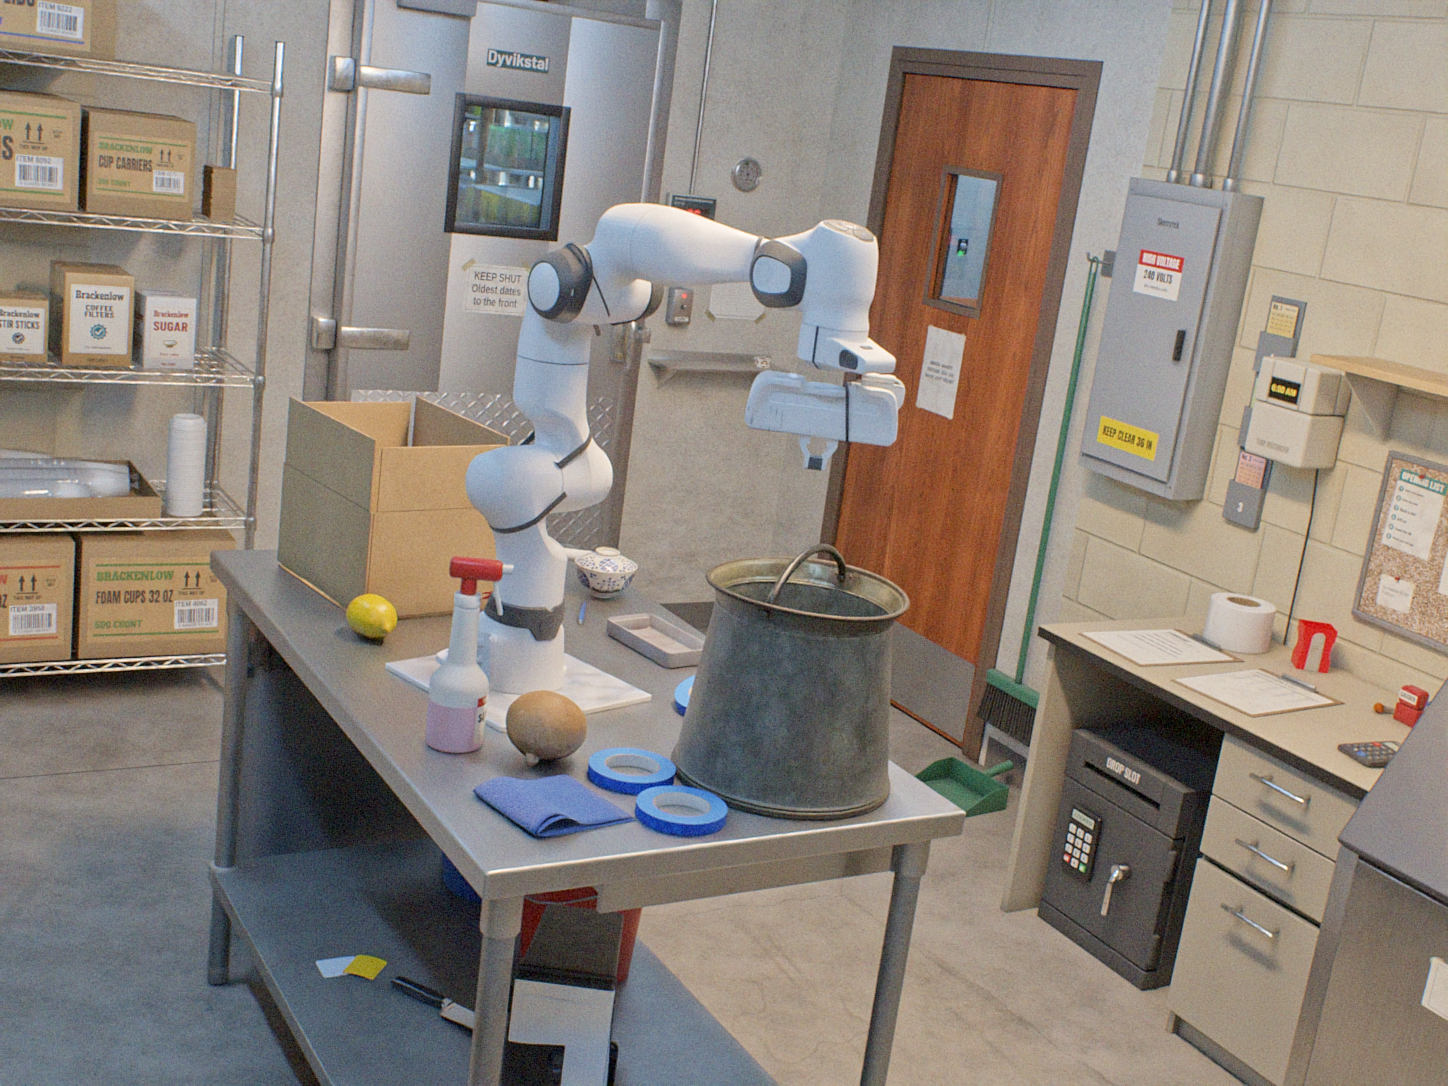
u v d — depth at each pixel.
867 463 5.687
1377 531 3.926
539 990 2.443
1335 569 4.047
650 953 3.263
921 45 5.392
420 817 2.278
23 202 4.231
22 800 4.095
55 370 4.342
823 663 2.343
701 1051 2.953
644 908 3.987
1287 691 3.771
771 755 2.358
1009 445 5.062
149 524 4.763
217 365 4.954
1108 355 4.512
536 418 2.592
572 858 2.158
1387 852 2.961
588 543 5.689
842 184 5.780
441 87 5.004
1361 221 3.967
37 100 4.184
